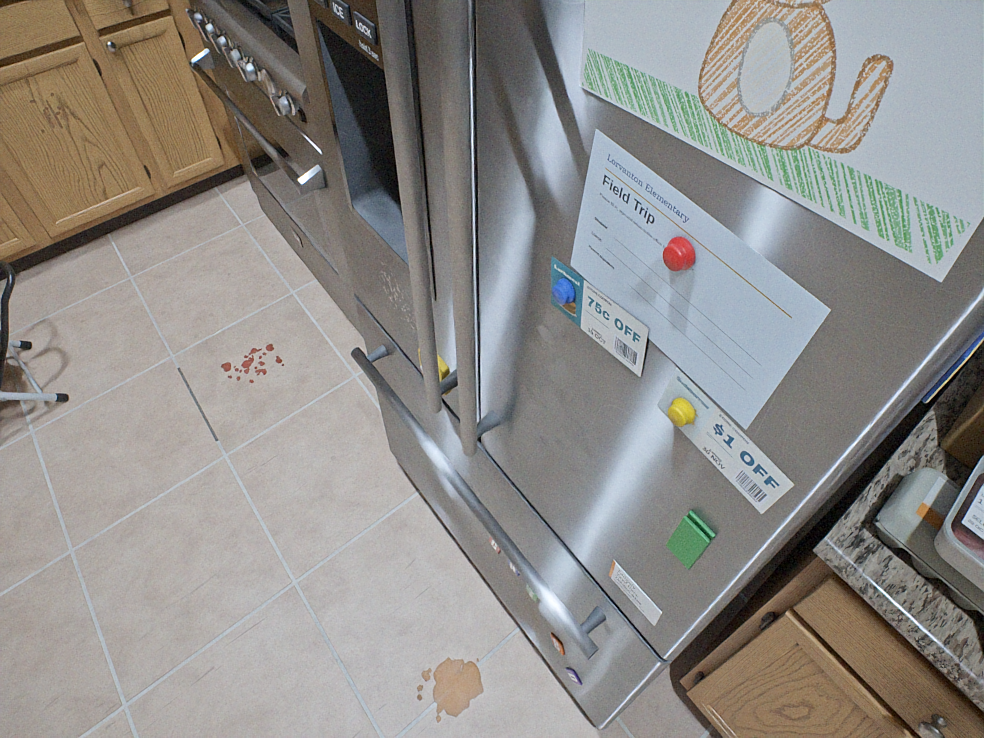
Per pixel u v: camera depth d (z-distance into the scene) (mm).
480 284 748
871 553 728
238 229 2438
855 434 395
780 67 320
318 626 1537
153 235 2409
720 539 583
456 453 1190
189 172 2390
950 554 634
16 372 1988
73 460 1798
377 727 1404
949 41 254
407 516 1722
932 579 709
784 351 411
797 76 315
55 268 2287
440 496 1486
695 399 514
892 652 739
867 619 749
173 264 2311
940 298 309
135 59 2035
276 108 1503
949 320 311
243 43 1535
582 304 585
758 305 411
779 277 386
